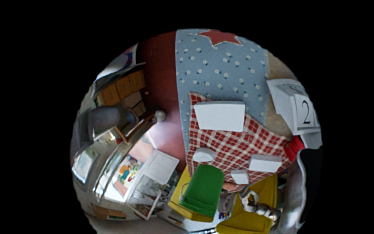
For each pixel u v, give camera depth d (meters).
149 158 2.523
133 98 1.010
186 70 0.117
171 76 0.766
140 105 1.220
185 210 1.299
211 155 0.261
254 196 0.326
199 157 0.308
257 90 0.101
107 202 1.042
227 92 0.132
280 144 0.155
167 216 4.100
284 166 0.195
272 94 0.086
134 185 2.024
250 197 0.895
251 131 0.175
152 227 2.361
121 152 1.189
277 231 0.107
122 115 1.132
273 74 0.055
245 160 0.262
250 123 0.161
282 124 0.119
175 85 0.868
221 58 0.078
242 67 0.079
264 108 0.121
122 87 0.583
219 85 0.126
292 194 0.129
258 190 0.900
